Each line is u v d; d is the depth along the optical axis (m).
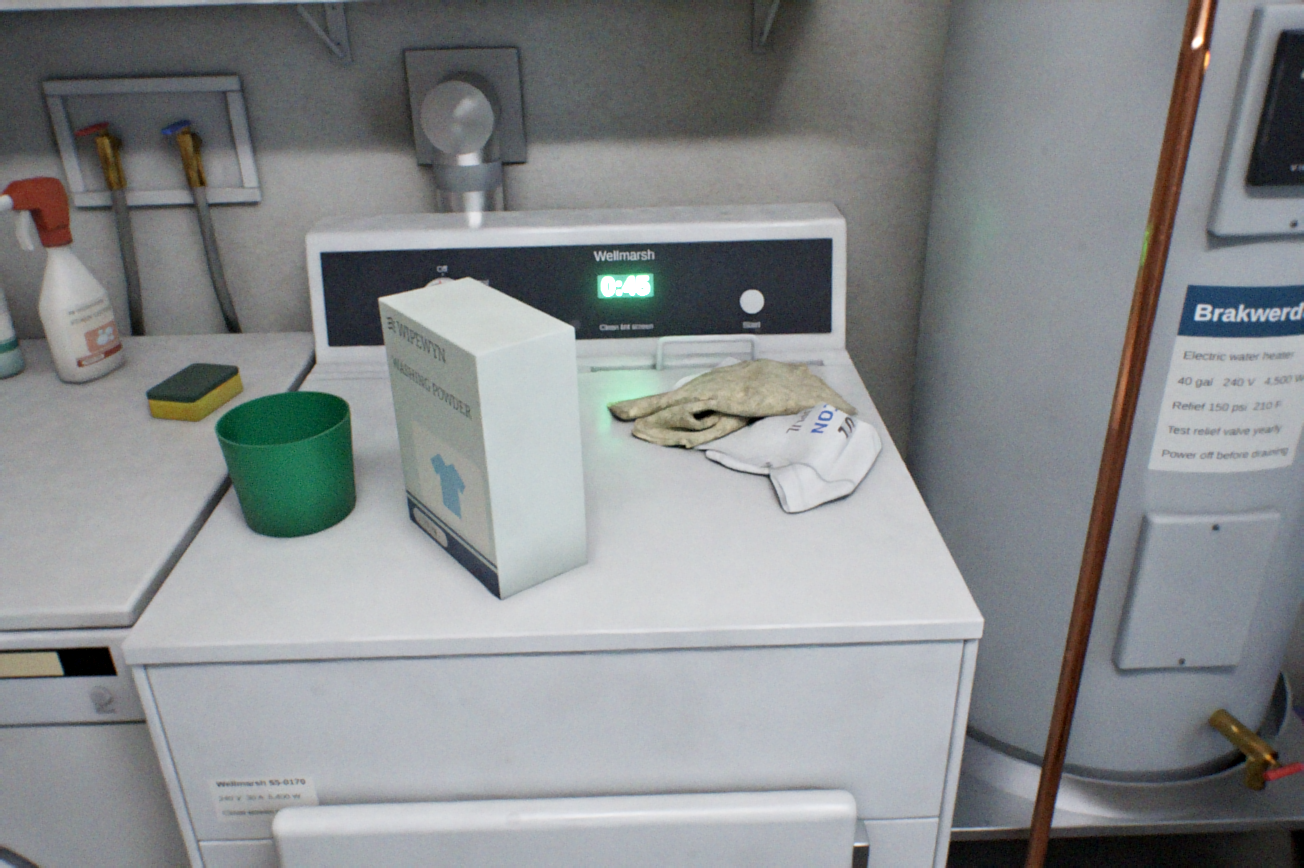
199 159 1.408
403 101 1.413
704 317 1.329
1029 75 1.010
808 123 1.437
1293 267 0.976
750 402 1.103
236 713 0.857
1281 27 0.873
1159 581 1.121
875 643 0.839
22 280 1.513
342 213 1.479
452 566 0.911
